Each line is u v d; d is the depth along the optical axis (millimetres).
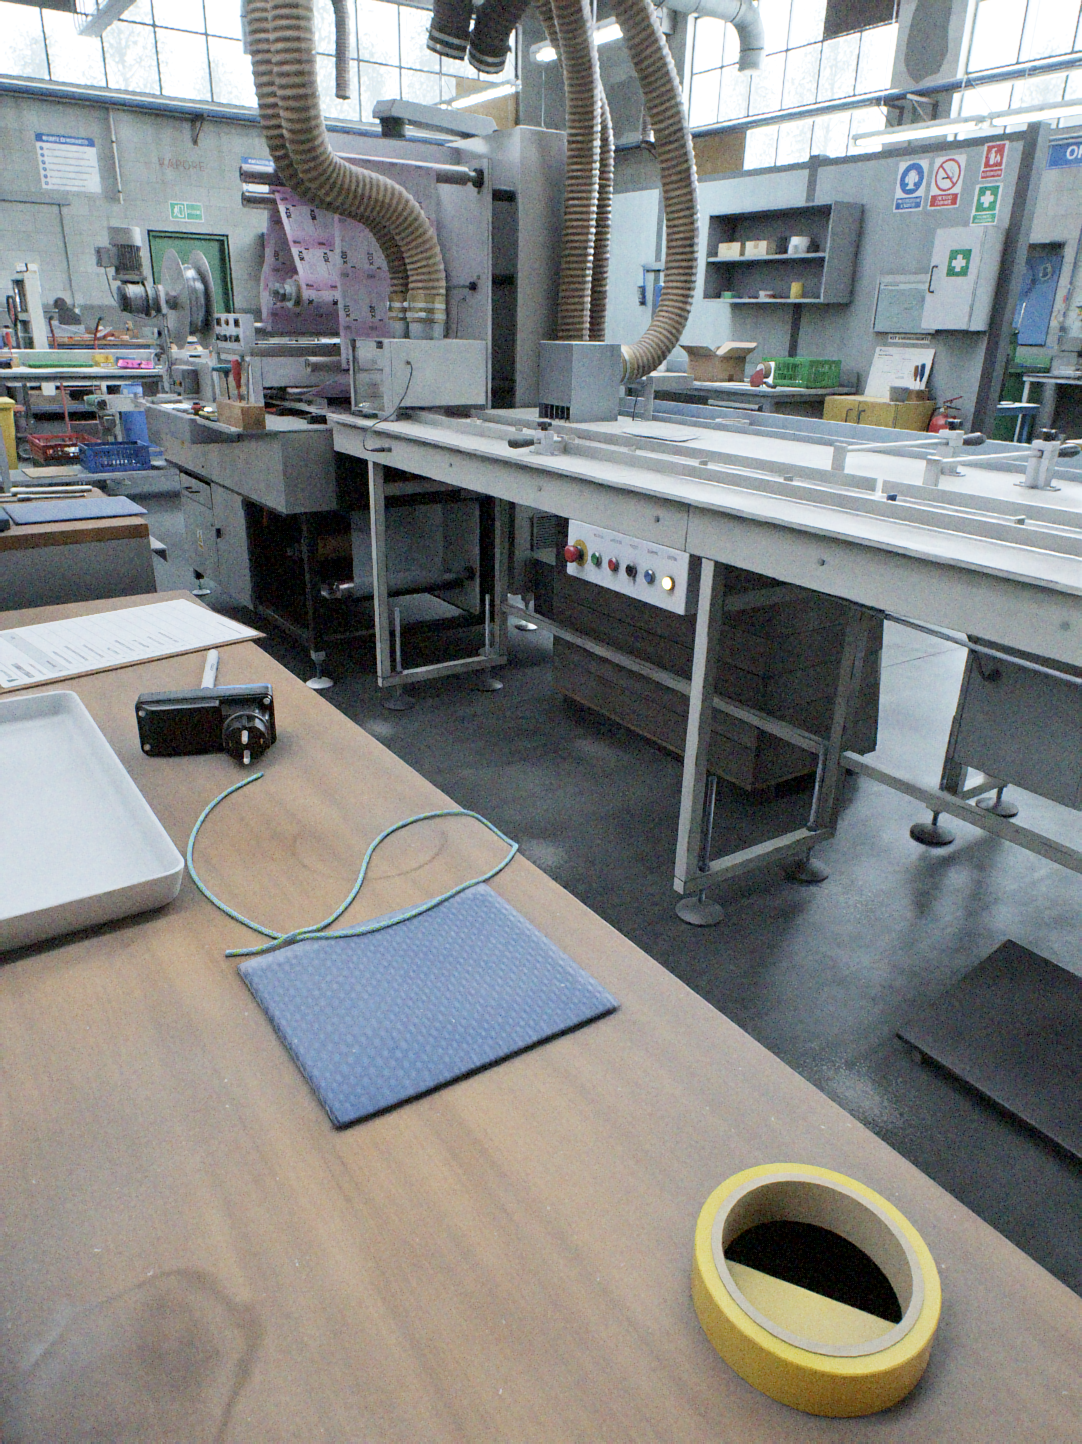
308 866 721
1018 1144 1608
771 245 6427
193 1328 392
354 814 797
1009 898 2301
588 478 2080
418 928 642
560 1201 453
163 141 11470
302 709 1005
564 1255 427
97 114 11031
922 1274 394
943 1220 447
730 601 1907
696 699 1967
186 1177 460
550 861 2412
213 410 3461
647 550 1995
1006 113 7577
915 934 2157
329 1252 425
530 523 3791
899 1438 359
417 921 650
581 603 3133
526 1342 390
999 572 1355
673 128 2981
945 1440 359
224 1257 422
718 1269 394
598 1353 386
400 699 3329
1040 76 8720
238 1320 396
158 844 709
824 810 2356
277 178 3348
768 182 6558
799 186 6362
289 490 3198
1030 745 2169
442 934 637
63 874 696
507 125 13788
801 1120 502
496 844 757
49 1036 547
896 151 5758
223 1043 545
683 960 2051
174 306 4218
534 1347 388
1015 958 1875
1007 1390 376
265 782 848
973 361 5624
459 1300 406
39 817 773
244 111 11701
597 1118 500
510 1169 469
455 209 3429
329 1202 449
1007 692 2189
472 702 3391
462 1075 526
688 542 1892
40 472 6492
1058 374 8800
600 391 3101
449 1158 474
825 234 6245
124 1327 392
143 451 6701
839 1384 358
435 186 3172
